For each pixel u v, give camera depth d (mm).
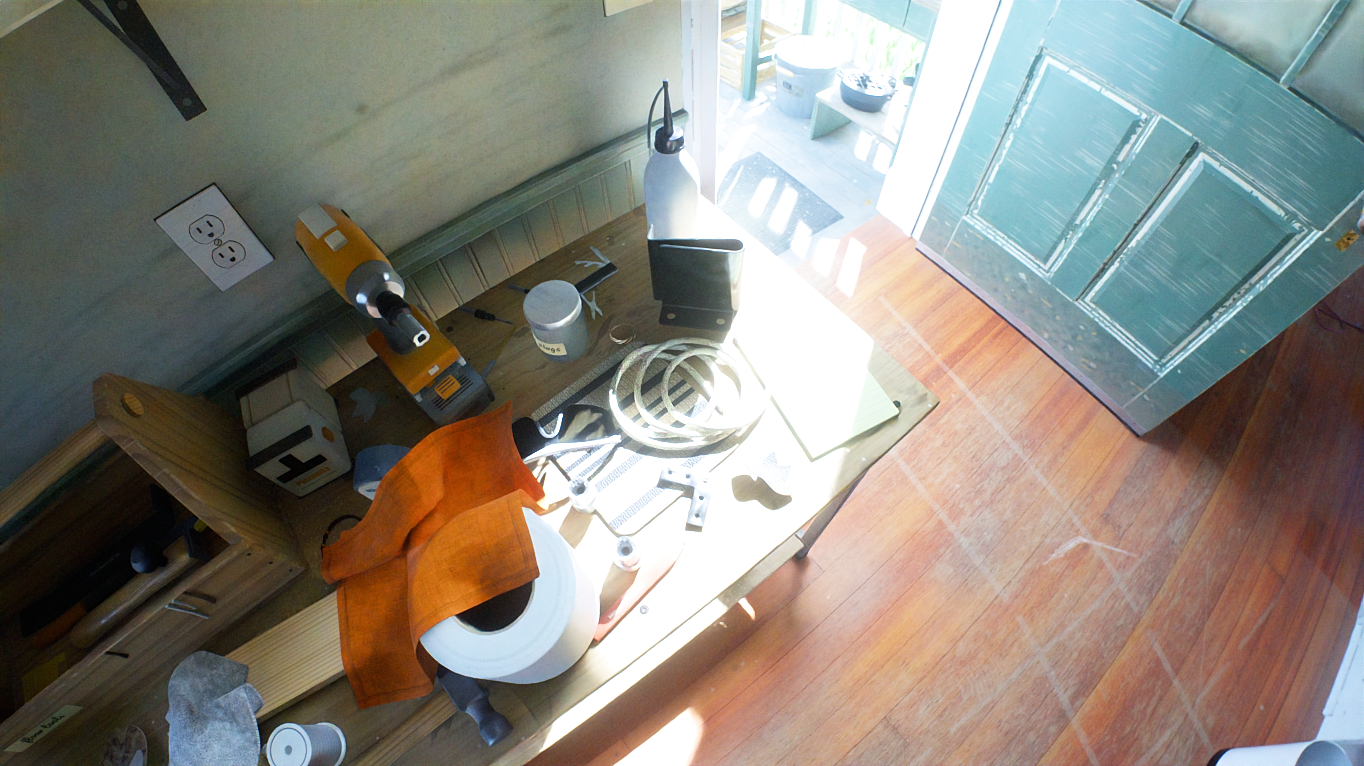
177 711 402
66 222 364
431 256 689
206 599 453
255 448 525
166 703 462
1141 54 987
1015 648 1246
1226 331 1145
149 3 313
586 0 579
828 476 616
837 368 685
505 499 496
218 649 500
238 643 505
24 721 347
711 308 733
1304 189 844
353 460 619
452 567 458
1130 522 1402
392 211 613
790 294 752
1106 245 1325
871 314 1794
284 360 639
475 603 454
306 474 569
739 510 597
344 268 457
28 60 272
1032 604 1302
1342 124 733
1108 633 1246
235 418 602
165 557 503
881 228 2003
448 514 588
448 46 519
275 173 487
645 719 1190
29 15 169
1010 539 1396
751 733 1171
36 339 396
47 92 296
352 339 695
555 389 677
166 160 402
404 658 491
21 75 274
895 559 1381
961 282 1846
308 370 676
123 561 528
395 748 446
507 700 493
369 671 490
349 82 477
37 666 452
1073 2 1040
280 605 531
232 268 512
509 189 707
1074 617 1276
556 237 823
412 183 606
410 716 465
